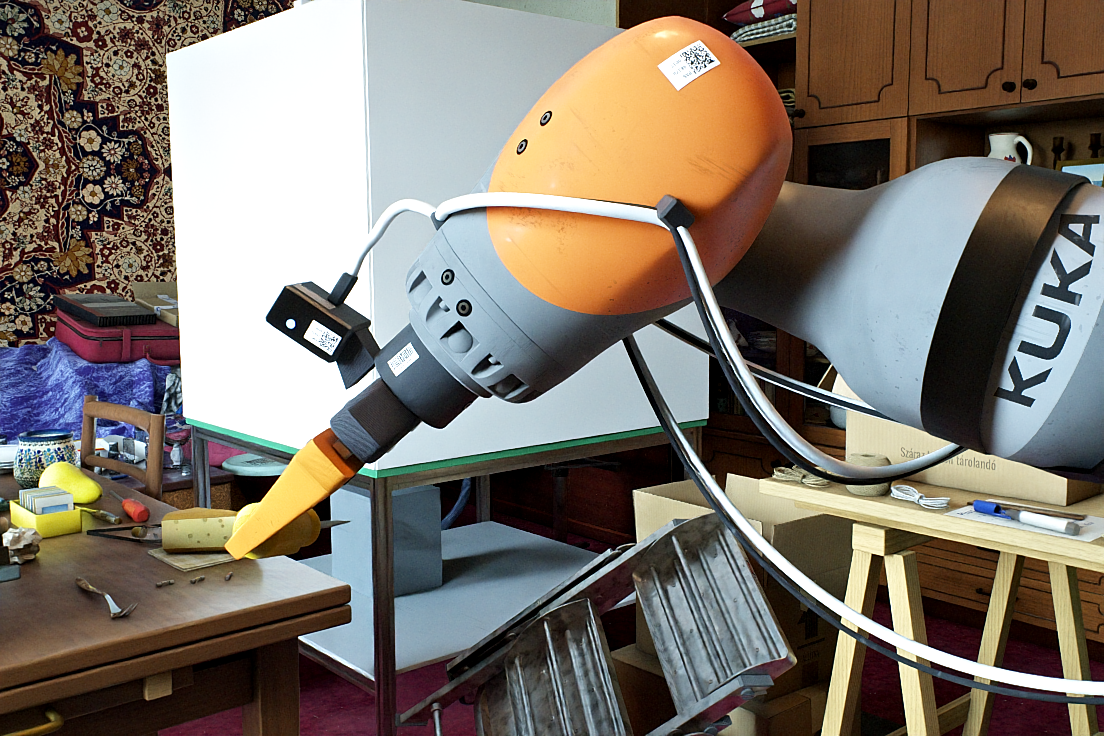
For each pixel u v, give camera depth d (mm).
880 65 3408
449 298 527
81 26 4696
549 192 505
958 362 478
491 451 2499
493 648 2254
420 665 2478
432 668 3048
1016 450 506
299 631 1280
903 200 519
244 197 2681
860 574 1832
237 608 1236
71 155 4705
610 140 494
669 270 514
